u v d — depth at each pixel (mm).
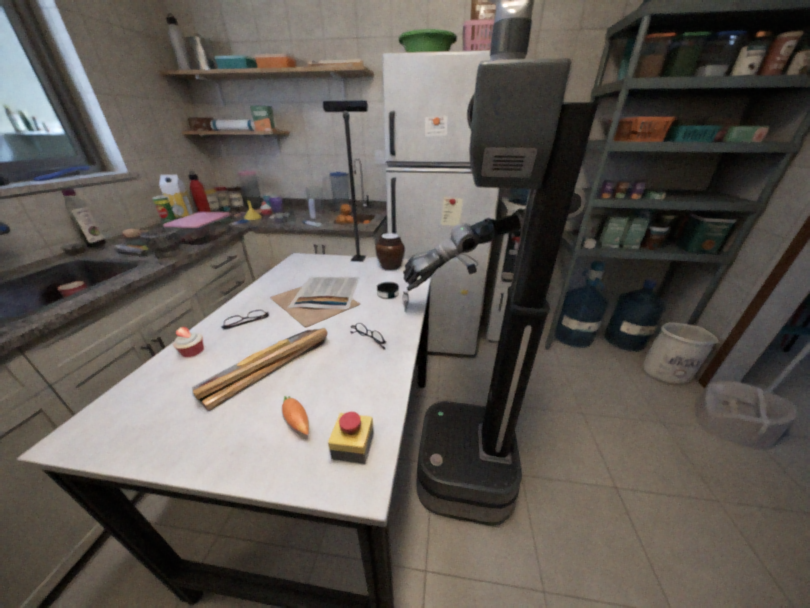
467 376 1893
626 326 2044
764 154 1557
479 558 1087
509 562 1077
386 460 568
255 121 1824
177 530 1162
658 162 1807
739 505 1242
